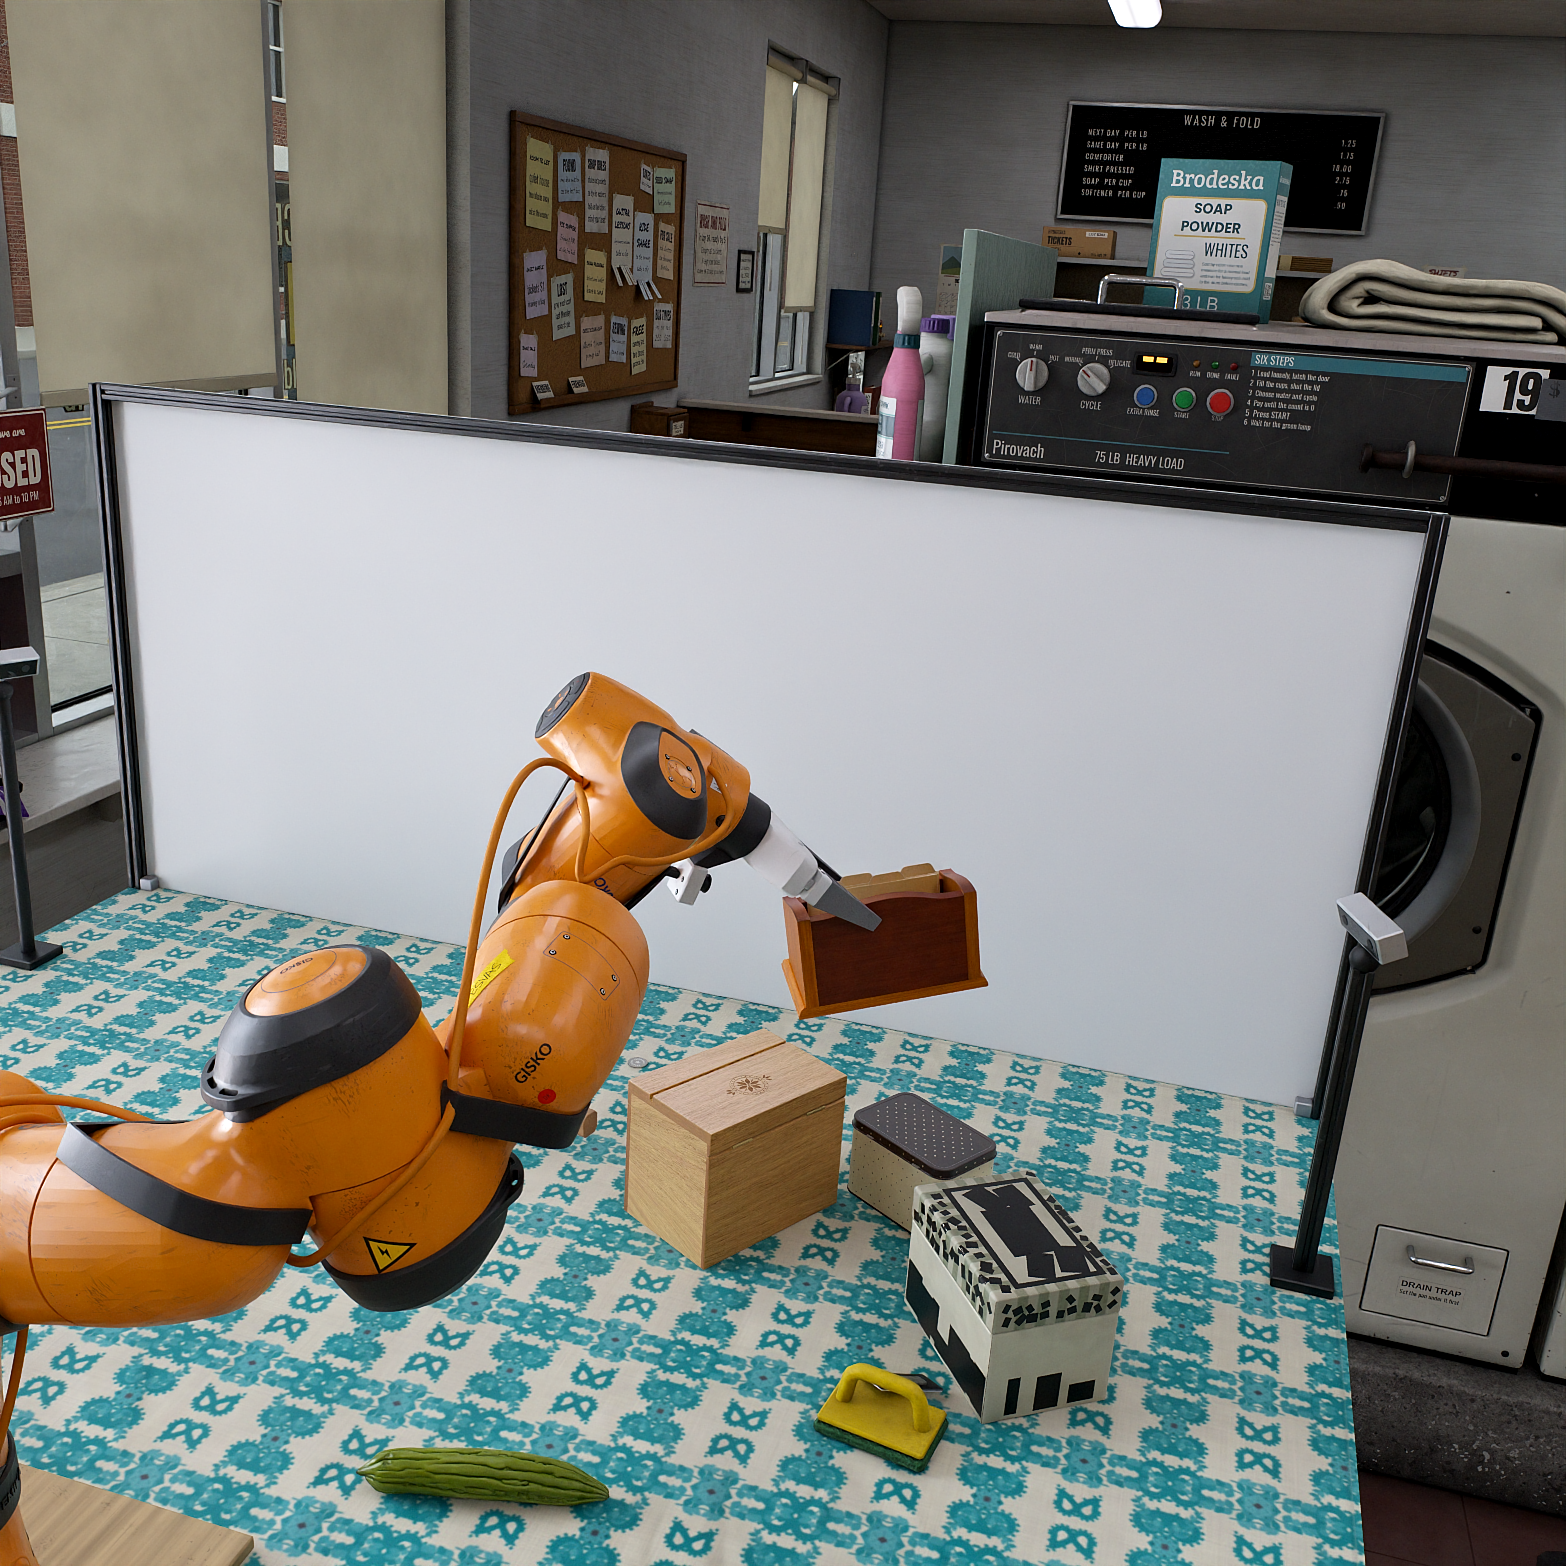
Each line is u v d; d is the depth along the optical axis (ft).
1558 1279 7.247
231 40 11.206
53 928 6.929
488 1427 4.174
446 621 6.551
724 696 6.282
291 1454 4.038
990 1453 4.199
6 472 9.266
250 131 11.570
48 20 9.503
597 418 18.462
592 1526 3.873
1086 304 6.635
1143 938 6.068
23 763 9.989
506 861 4.010
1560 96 27.072
